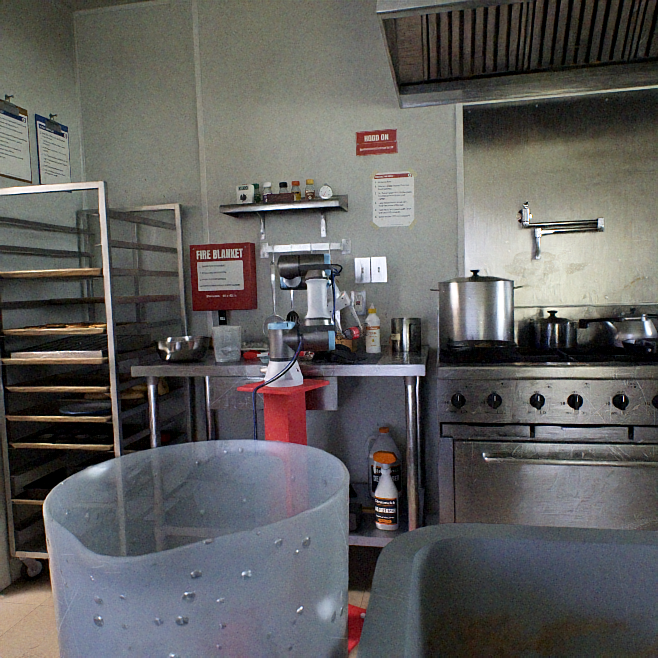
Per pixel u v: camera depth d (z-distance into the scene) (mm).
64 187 2165
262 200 2755
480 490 1919
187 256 2852
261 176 2748
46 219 2651
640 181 2433
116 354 2195
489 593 320
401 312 2671
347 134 2654
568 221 2437
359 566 2426
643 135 2417
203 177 2799
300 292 2756
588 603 310
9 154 2422
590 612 310
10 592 2307
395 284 2666
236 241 2798
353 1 2602
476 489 1921
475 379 1871
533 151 2505
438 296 2377
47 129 2658
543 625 314
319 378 2084
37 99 2606
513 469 1892
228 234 2803
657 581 305
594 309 2416
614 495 1838
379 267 2634
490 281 2203
